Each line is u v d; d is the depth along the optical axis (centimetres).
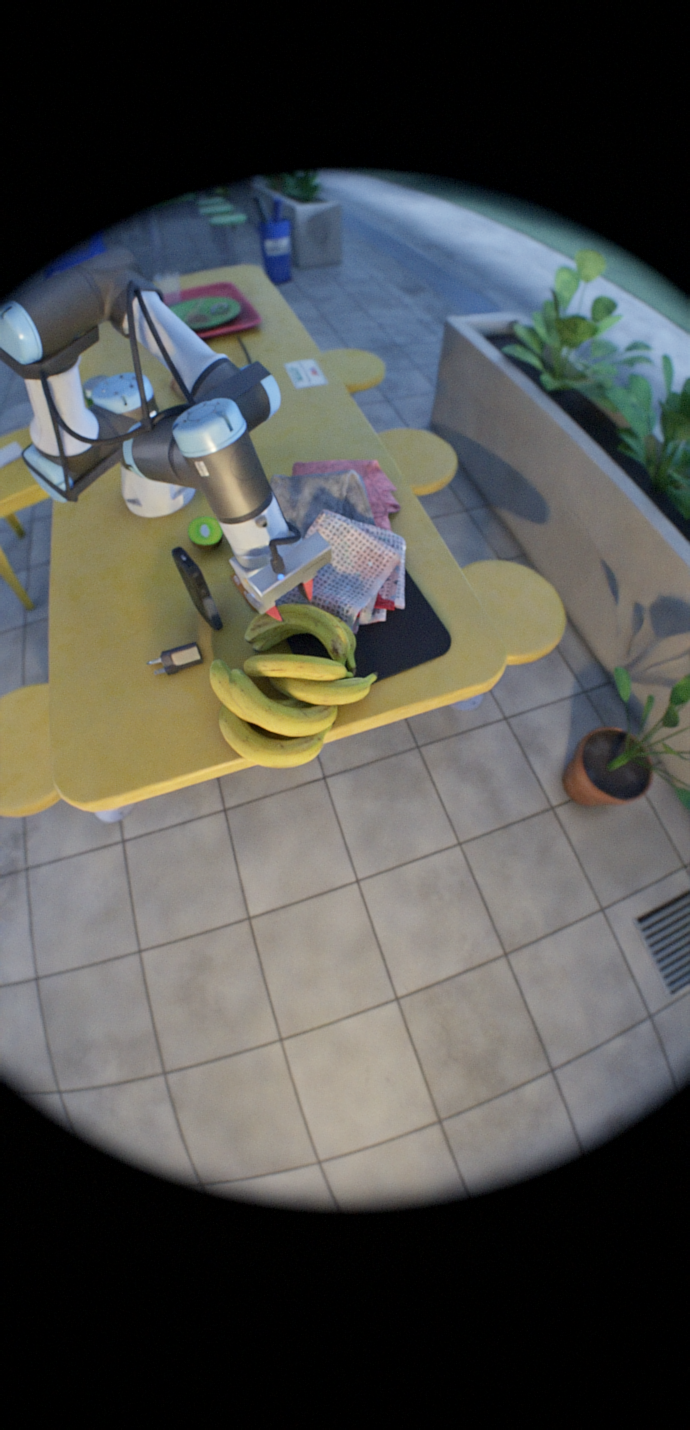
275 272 301.6
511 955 110.3
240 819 126.8
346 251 349.7
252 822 126.4
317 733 57.0
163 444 40.8
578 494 136.0
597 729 118.6
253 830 125.4
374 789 130.8
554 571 159.5
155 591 69.4
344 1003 105.6
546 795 129.8
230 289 125.0
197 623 66.5
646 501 117.0
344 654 60.1
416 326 269.4
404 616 66.5
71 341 42.7
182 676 62.3
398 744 137.3
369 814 127.5
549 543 157.4
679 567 108.8
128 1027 101.8
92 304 40.9
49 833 124.2
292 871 120.4
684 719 120.7
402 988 107.1
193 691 61.2
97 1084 94.8
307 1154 89.3
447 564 71.9
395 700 60.6
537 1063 98.2
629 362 129.4
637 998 104.0
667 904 114.6
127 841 123.6
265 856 122.2
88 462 59.7
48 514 187.0
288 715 53.7
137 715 59.6
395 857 122.0
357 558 67.3
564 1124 90.6
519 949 110.9
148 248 385.5
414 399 225.5
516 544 176.3
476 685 61.8
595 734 121.3
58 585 70.3
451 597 68.7
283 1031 102.5
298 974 108.7
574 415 147.4
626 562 126.0
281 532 46.6
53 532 76.2
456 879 119.3
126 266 41.4
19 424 224.2
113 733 58.3
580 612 152.4
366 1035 102.2
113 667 63.0
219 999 105.7
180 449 38.3
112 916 114.3
